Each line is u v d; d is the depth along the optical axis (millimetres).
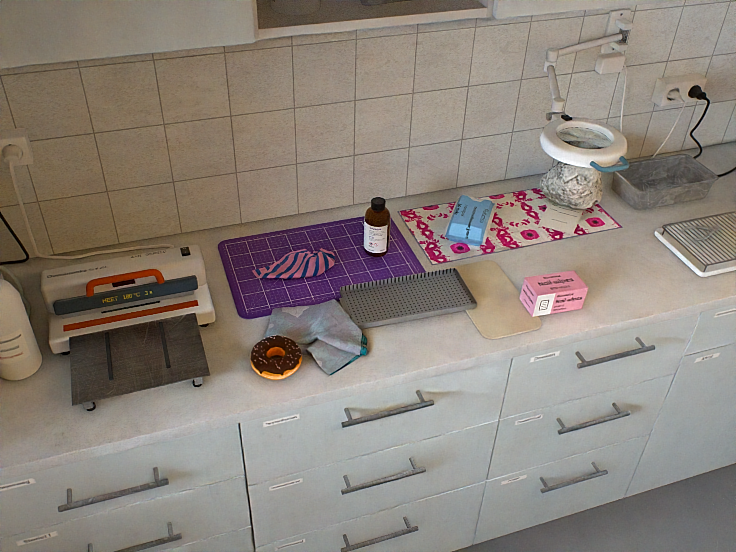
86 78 1526
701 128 2207
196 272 1569
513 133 1984
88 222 1728
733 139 2282
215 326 1571
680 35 1968
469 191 2021
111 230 1761
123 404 1396
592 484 2080
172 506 1523
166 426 1358
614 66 1921
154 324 1499
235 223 1865
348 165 1871
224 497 1562
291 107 1720
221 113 1672
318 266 1702
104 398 1345
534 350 1574
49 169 1619
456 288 1682
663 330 1726
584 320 1620
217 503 1567
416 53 1742
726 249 1791
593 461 2000
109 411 1382
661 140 2183
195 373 1397
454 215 1823
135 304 1492
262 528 1678
